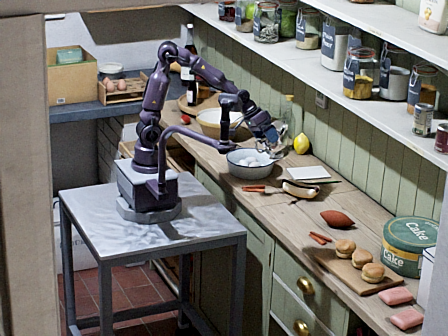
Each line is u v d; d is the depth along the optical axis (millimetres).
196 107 3972
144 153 3129
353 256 2728
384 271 2659
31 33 1119
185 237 3090
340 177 3412
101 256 2944
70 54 4159
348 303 2626
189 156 4132
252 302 3357
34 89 1151
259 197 3224
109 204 3304
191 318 3728
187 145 3678
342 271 2718
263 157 3482
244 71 4104
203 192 3430
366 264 2671
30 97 1150
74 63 4000
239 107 2722
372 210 3157
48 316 1296
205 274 3776
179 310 3850
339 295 2670
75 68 4012
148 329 3977
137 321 4031
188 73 4294
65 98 4046
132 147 4130
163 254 3048
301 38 3359
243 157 3496
